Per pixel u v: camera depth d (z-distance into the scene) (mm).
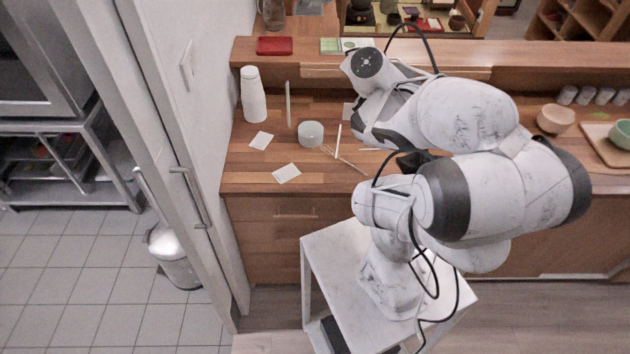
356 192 758
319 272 1022
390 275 917
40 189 2116
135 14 627
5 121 1599
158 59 710
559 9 3439
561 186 416
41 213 2154
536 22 3535
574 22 3076
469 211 405
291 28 1890
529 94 1576
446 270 1038
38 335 1713
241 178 1222
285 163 1272
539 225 429
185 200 987
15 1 1241
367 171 1258
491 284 1946
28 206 2184
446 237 433
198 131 969
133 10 621
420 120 549
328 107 1479
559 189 415
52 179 2167
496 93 454
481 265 496
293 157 1292
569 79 1549
